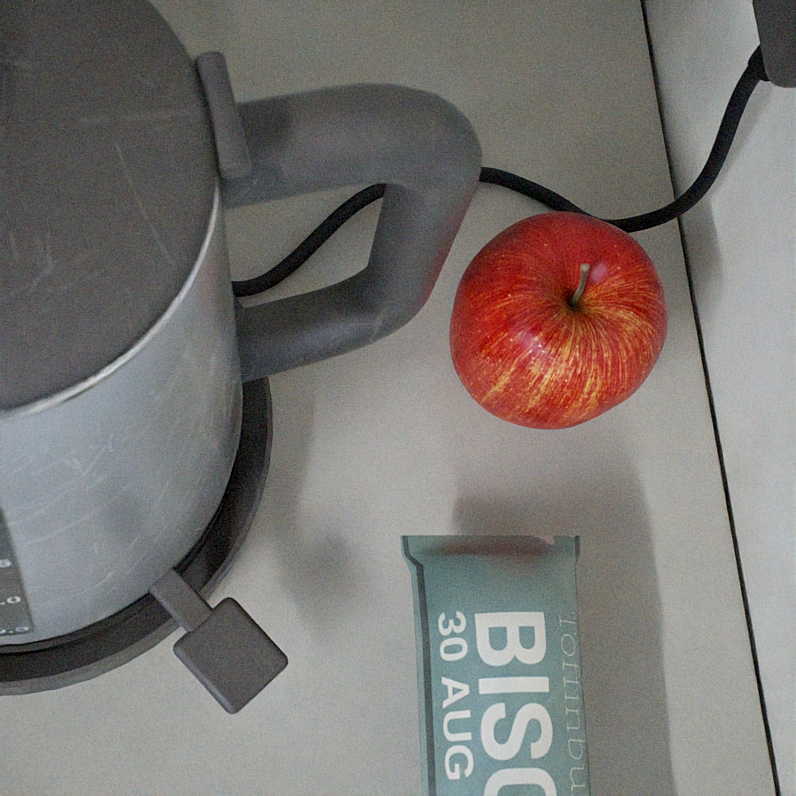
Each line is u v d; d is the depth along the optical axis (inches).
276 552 20.33
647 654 20.95
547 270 19.56
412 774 19.80
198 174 12.40
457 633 18.50
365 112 13.38
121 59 12.45
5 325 11.58
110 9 12.62
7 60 12.16
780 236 20.05
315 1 23.04
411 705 20.07
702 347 22.81
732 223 21.53
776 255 20.20
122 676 19.43
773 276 20.32
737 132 21.21
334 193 22.12
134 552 16.57
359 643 20.18
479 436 21.42
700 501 21.81
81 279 11.81
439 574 18.92
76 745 19.06
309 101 13.37
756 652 21.44
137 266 11.99
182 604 18.28
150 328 12.07
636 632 21.01
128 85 12.39
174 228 12.18
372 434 21.11
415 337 21.69
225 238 14.01
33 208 11.83
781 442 20.32
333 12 23.04
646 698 20.75
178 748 19.30
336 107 13.33
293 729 19.66
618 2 24.16
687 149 23.00
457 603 18.64
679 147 23.31
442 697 18.45
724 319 21.96
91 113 12.20
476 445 21.37
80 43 12.39
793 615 20.22
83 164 12.04
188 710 19.47
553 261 19.62
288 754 19.55
